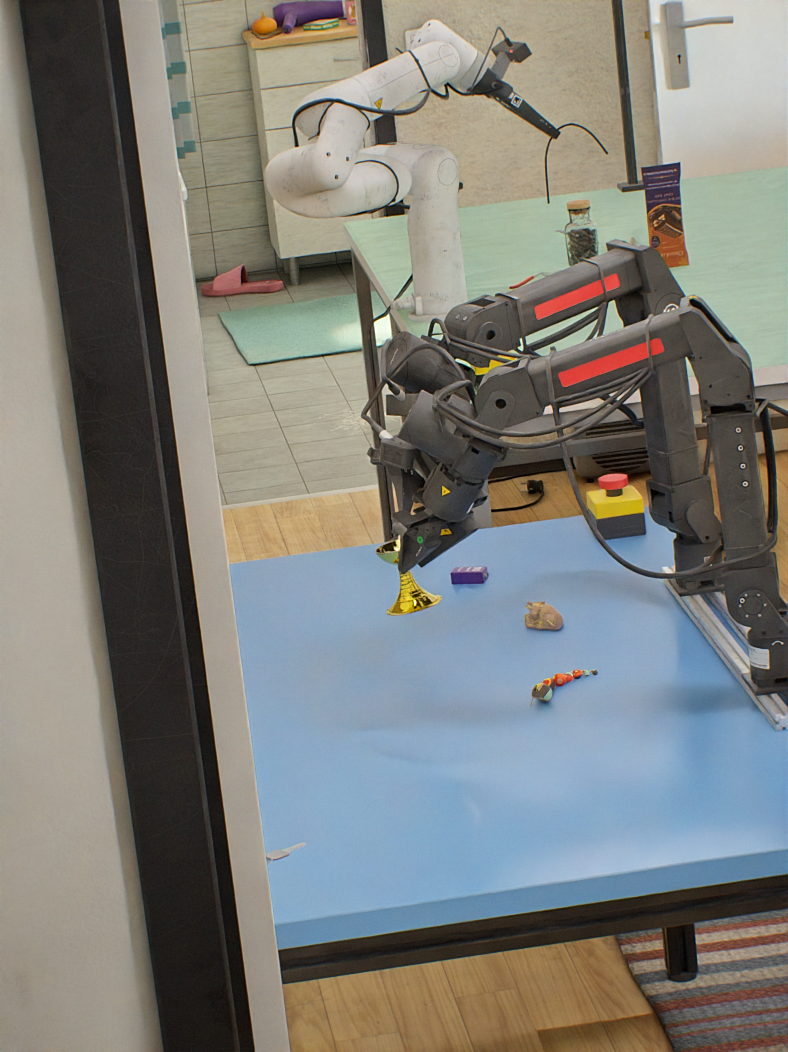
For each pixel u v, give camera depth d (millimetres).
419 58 5581
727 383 3506
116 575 1790
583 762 3515
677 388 3930
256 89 10090
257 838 2020
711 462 7489
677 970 4634
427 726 3688
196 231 10358
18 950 1852
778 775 3410
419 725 3695
